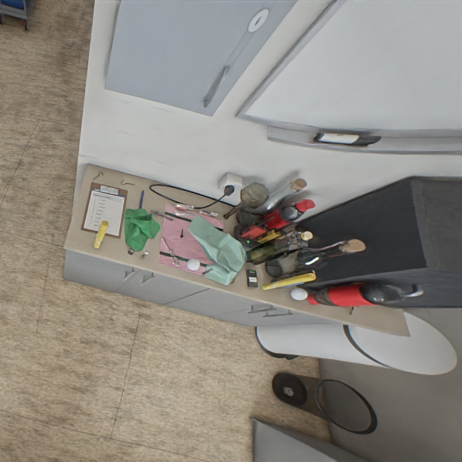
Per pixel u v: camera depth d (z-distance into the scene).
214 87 0.579
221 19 0.476
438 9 0.503
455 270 0.687
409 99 0.607
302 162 0.786
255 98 0.631
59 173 2.029
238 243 0.995
